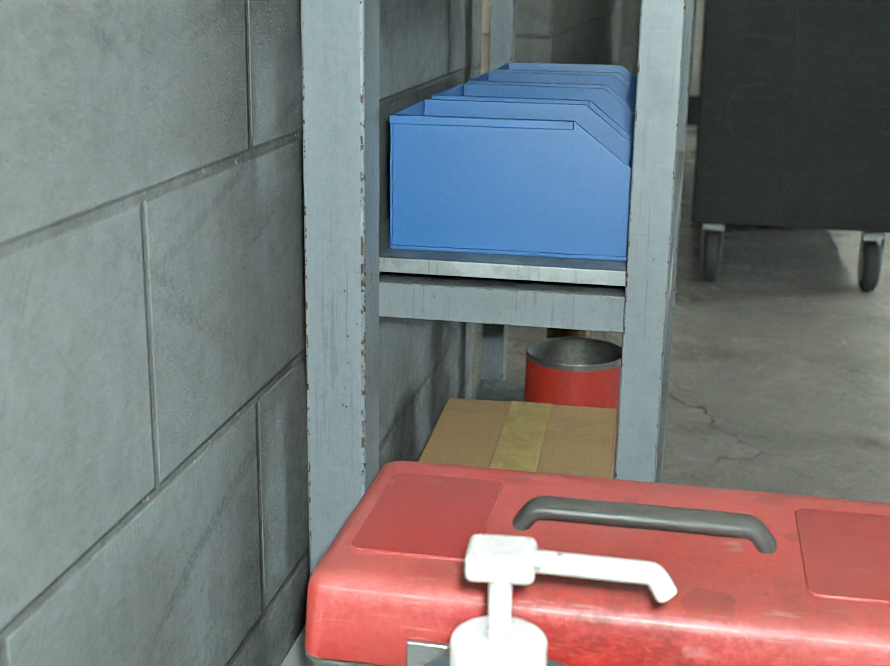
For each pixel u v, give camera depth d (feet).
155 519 2.828
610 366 5.342
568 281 3.683
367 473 3.454
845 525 2.733
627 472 3.681
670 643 2.376
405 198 3.838
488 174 3.774
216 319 3.116
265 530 3.608
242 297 3.289
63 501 2.391
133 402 2.672
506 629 2.067
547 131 3.708
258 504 3.531
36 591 2.311
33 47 2.169
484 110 4.207
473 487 2.905
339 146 3.195
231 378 3.250
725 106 10.027
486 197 3.793
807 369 8.254
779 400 7.640
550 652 2.427
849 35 9.706
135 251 2.631
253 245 3.345
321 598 2.496
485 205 3.801
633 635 2.386
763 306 9.817
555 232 3.785
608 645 2.401
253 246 3.346
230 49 3.083
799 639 2.329
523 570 1.997
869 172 9.950
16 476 2.213
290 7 3.509
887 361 8.455
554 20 9.771
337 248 3.269
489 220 3.811
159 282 2.762
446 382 6.269
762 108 9.977
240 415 3.336
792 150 10.019
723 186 10.198
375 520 2.722
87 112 2.380
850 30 9.695
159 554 2.864
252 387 3.415
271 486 3.636
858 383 7.985
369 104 3.205
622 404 3.629
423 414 5.753
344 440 3.412
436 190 3.814
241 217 3.241
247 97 3.223
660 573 2.015
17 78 2.125
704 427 7.162
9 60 2.096
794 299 10.047
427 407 5.835
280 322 3.615
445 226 3.840
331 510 3.476
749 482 6.392
